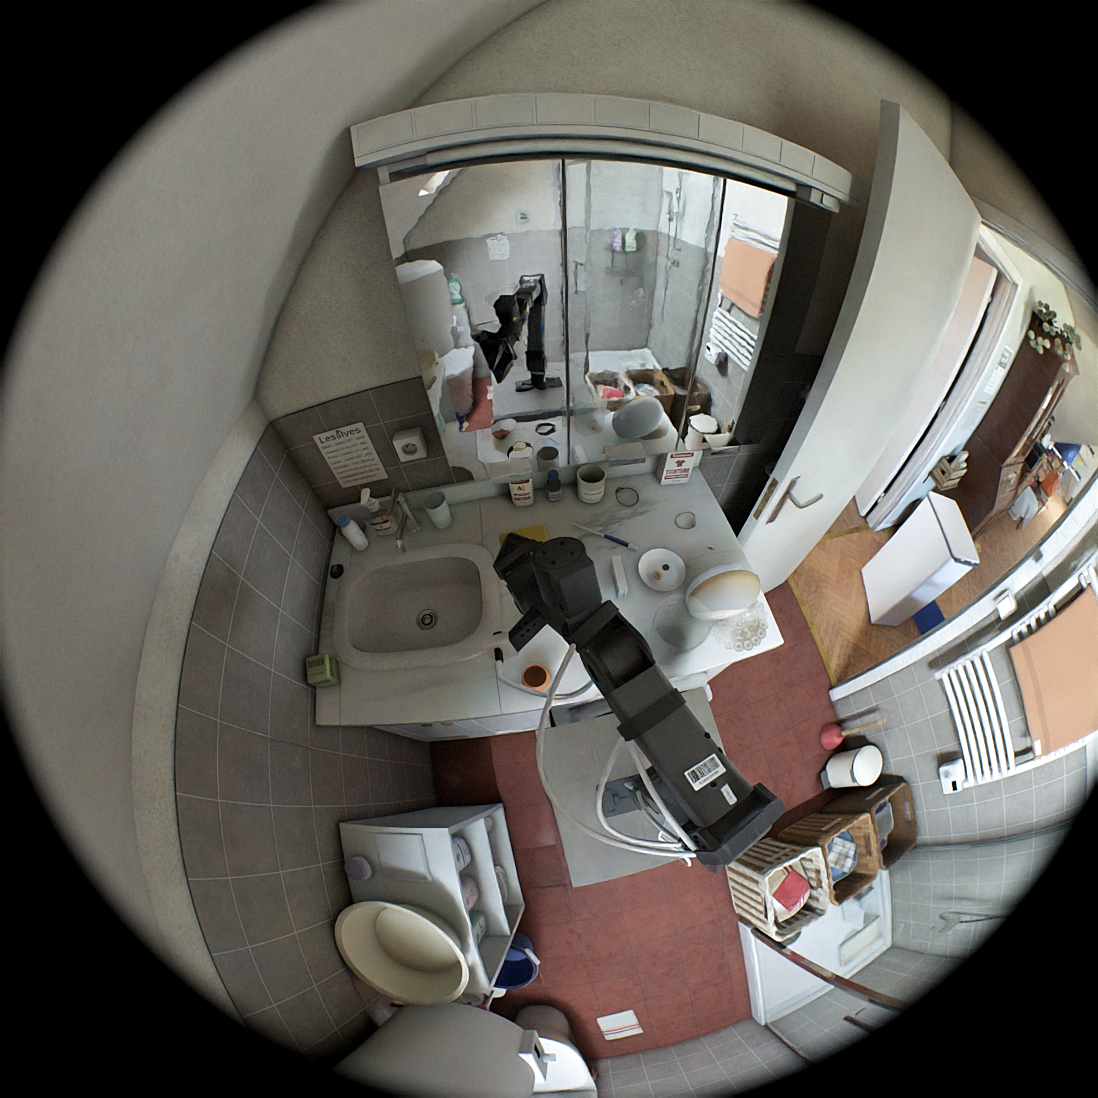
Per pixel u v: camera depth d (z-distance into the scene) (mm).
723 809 250
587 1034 464
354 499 993
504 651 443
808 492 961
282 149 132
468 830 898
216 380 361
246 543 595
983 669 578
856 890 587
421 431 860
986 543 1908
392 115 197
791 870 798
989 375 892
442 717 722
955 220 239
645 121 254
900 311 460
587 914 953
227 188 110
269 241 267
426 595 1037
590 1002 621
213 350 299
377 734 996
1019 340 644
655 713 322
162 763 226
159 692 279
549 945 851
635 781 521
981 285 622
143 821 129
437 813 953
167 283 122
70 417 67
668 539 985
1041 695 266
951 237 284
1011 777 300
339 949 307
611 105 233
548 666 794
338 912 403
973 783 437
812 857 776
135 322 106
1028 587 422
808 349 832
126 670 207
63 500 78
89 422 94
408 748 1194
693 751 297
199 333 235
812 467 838
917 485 1669
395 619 994
